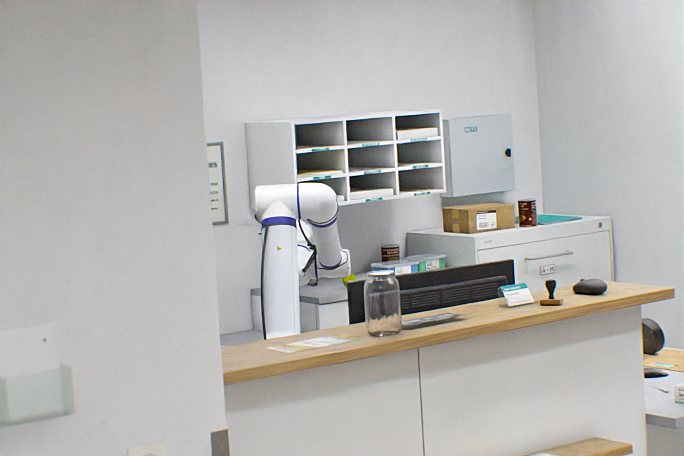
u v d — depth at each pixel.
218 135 6.430
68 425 3.123
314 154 6.556
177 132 3.240
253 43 6.509
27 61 3.043
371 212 6.891
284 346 3.915
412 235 6.958
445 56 7.097
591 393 4.472
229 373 3.644
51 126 3.078
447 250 6.783
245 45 6.488
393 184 6.563
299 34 6.639
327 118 6.379
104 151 3.146
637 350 4.573
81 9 3.105
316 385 3.923
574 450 4.349
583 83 7.182
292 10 6.614
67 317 3.113
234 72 6.462
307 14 6.658
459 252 6.723
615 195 7.098
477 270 4.562
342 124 6.386
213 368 3.311
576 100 7.227
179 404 3.267
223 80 6.433
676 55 6.737
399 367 4.071
